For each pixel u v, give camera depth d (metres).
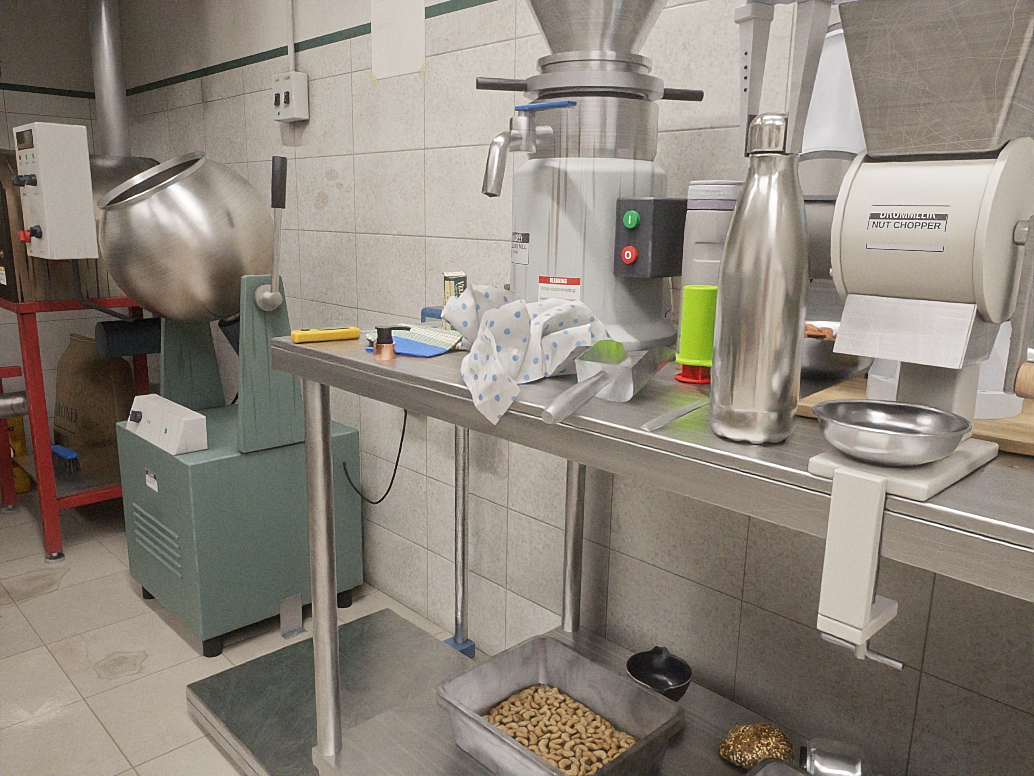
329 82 2.103
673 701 1.243
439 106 1.800
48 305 2.283
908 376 0.600
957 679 1.157
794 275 0.604
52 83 3.114
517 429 0.782
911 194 0.514
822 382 0.886
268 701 1.625
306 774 1.416
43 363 3.259
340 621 2.106
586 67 1.035
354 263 2.138
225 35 2.480
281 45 2.251
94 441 3.023
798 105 0.578
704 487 0.633
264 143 2.397
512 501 1.810
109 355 2.667
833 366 0.863
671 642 1.533
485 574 1.918
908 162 0.526
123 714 1.704
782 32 1.210
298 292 2.375
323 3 2.073
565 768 1.195
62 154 2.042
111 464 2.721
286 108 2.187
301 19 2.158
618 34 1.037
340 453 2.057
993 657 1.118
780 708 1.378
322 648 1.215
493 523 1.869
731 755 1.246
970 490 0.538
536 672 1.421
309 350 1.054
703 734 1.324
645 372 0.774
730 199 0.955
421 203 1.896
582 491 1.580
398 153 1.933
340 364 1.006
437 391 0.867
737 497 0.613
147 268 1.766
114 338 2.648
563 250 1.059
